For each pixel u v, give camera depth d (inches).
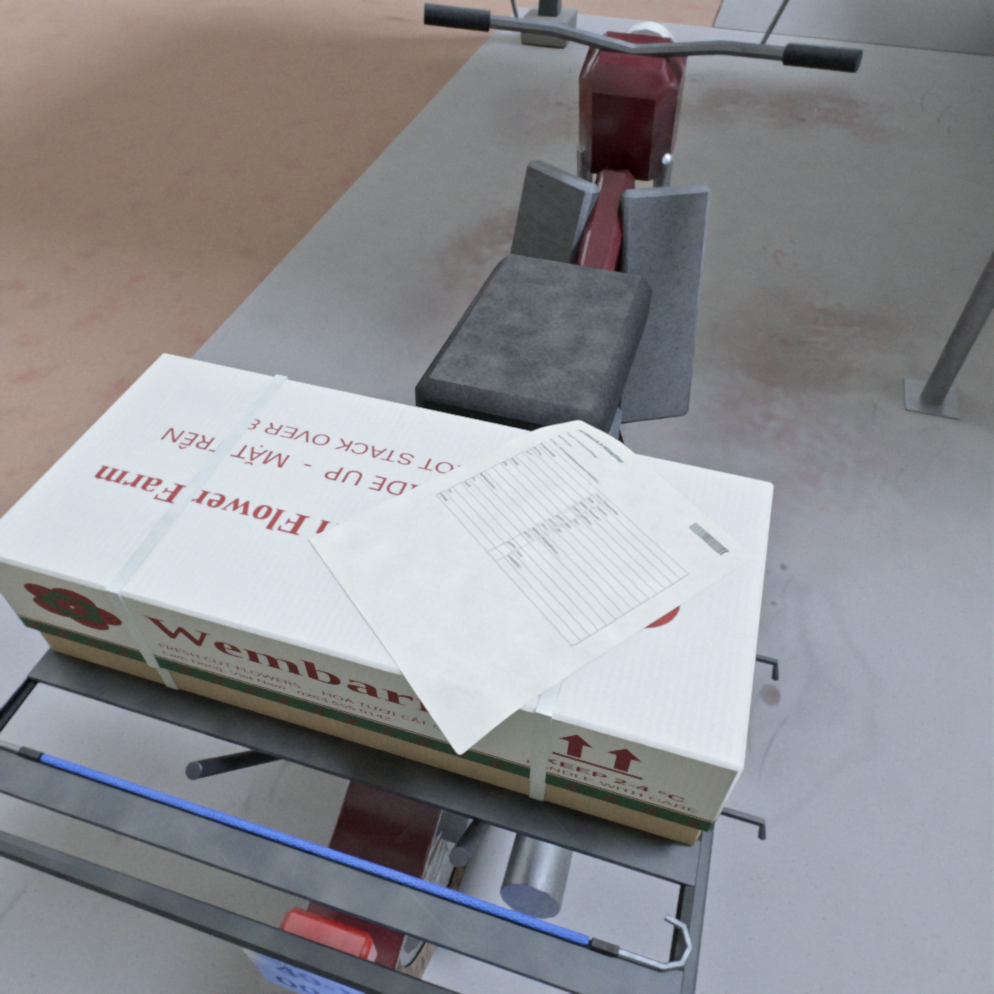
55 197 119.30
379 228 113.61
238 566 24.62
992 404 88.40
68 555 24.86
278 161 128.01
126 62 156.44
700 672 22.21
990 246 111.27
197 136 134.04
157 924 52.37
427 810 34.93
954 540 75.07
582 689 21.83
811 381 90.93
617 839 24.91
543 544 25.26
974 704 63.56
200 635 24.26
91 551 24.98
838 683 64.73
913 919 52.90
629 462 27.76
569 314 45.03
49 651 29.35
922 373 92.04
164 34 167.35
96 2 181.04
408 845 34.49
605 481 27.12
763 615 69.16
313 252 109.09
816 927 52.52
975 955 51.51
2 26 169.63
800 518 76.80
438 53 161.22
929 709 63.23
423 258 108.25
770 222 115.49
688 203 56.74
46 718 62.19
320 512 26.15
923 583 71.63
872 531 75.75
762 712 62.93
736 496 26.76
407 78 152.13
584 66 54.22
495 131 135.94
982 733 61.89
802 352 94.60
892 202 119.75
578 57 159.81
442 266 106.92
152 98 144.65
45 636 28.57
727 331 97.36
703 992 49.97
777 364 93.02
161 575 24.36
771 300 101.96
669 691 21.80
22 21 171.89
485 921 23.31
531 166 59.01
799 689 64.33
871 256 109.32
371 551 25.02
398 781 26.12
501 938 23.01
